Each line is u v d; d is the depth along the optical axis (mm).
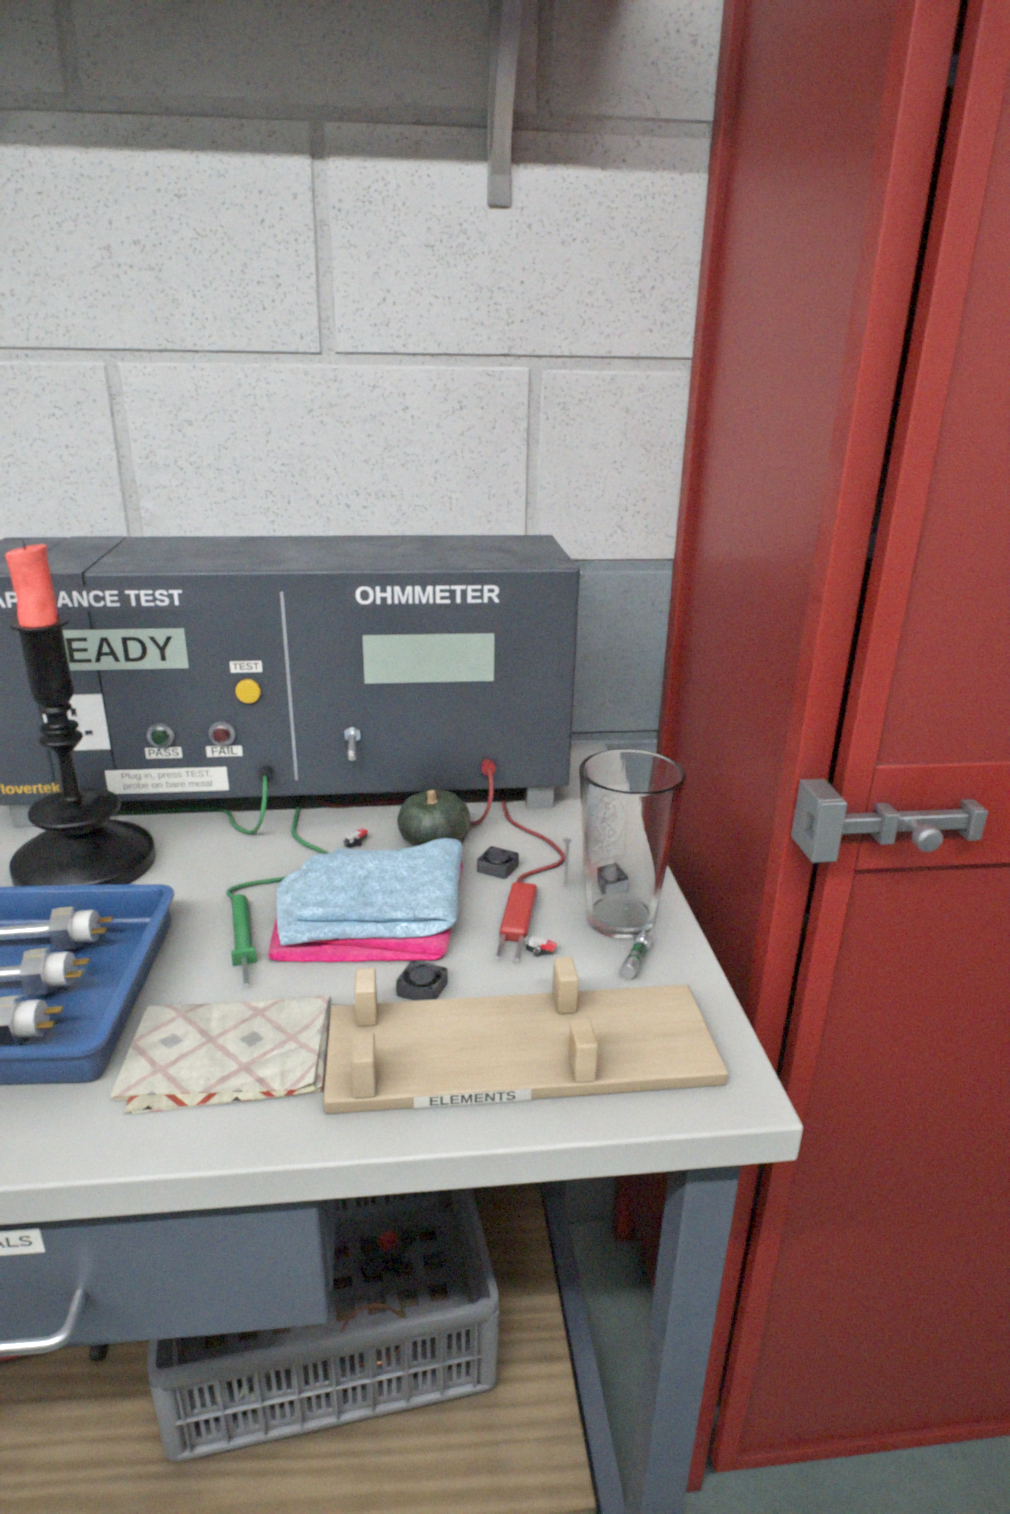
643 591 1157
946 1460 1273
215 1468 1103
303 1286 663
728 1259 1048
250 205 944
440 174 952
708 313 998
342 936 790
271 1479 1094
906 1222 1036
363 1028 697
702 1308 746
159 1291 649
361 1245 1379
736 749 975
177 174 926
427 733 984
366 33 897
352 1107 635
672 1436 813
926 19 587
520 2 822
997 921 875
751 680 928
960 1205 1036
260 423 1028
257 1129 622
